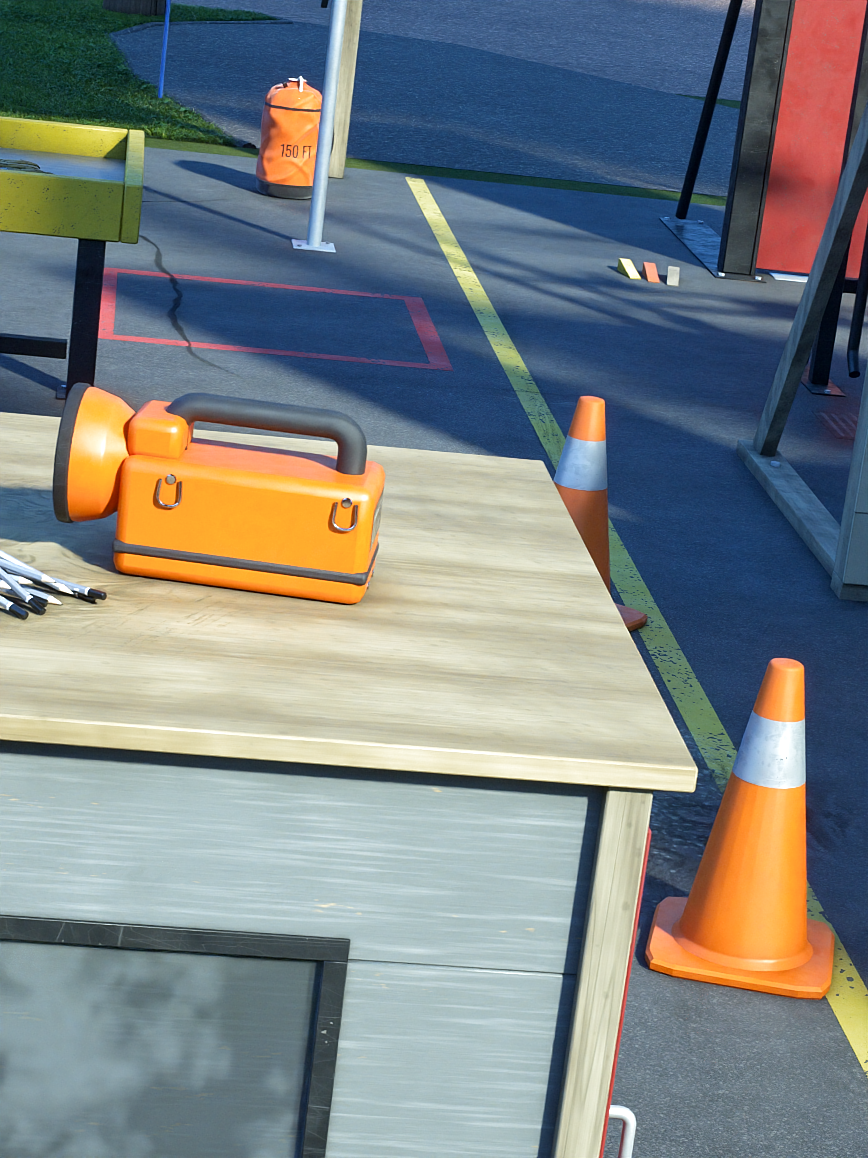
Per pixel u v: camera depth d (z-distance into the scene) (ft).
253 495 8.382
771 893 13.586
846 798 16.217
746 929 13.600
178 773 7.446
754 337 28.955
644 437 24.163
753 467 23.338
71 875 7.503
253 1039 10.882
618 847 7.561
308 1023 10.884
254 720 7.428
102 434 8.410
